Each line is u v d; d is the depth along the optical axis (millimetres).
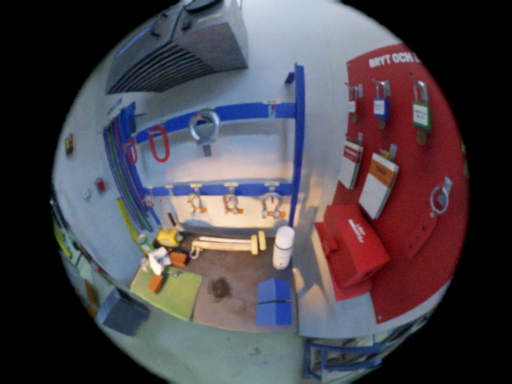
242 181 613
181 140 505
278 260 431
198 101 412
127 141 316
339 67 252
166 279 388
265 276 447
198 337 564
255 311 325
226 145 522
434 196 65
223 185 467
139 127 443
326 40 209
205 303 336
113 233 678
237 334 660
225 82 373
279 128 476
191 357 327
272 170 577
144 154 533
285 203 671
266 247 570
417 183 107
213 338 590
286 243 375
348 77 226
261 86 385
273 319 265
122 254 737
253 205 686
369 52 83
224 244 561
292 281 420
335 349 211
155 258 417
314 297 550
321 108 414
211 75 350
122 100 314
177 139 501
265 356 458
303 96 299
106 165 551
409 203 128
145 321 483
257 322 283
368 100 191
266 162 558
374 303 147
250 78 366
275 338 625
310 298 604
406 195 137
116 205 765
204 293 371
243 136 500
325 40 211
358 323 165
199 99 408
